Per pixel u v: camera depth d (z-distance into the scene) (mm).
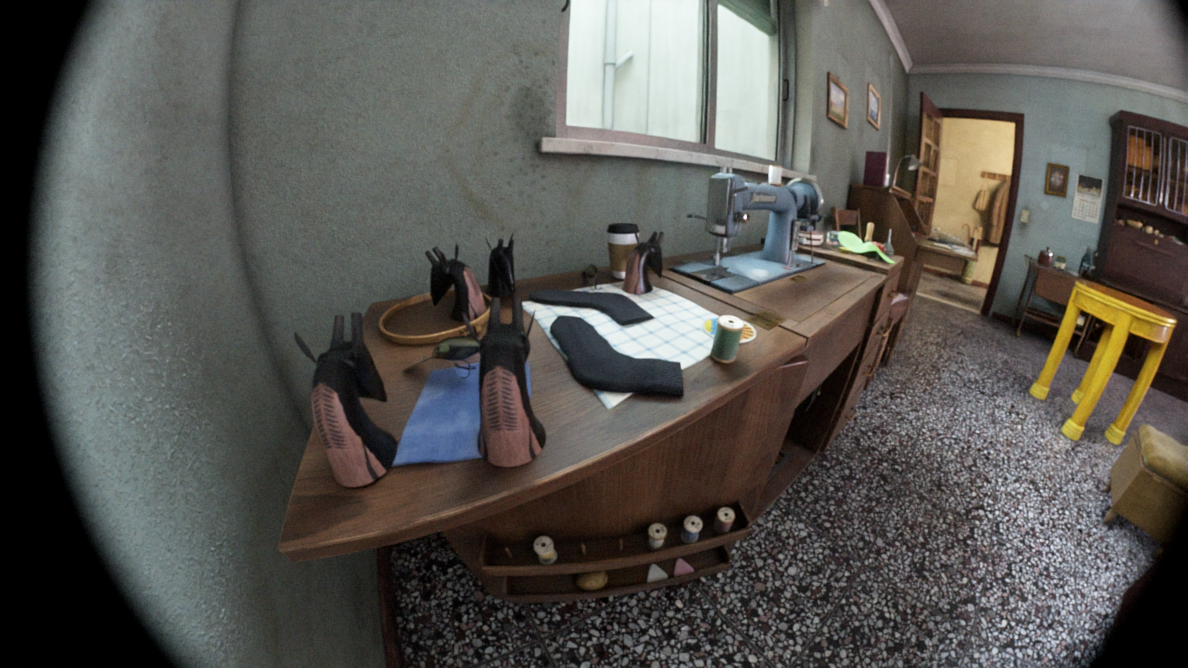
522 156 578
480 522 344
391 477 153
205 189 206
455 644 350
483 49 472
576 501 358
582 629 444
